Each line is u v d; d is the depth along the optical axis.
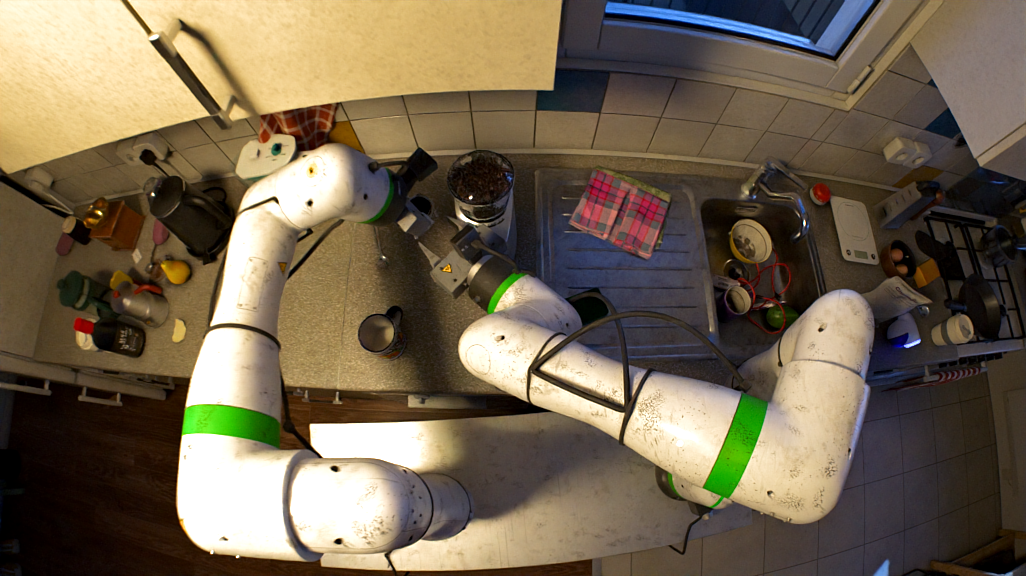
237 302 0.461
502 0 0.340
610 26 0.701
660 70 0.812
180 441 1.666
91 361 0.890
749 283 1.074
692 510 0.904
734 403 0.432
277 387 0.464
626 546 0.909
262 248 0.507
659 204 1.025
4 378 1.587
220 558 1.511
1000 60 0.393
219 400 0.387
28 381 1.687
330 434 0.972
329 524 0.343
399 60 0.407
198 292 0.962
